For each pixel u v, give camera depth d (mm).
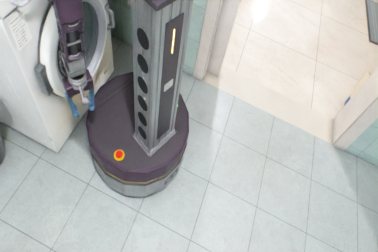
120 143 1238
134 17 800
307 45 2265
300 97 1954
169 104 1093
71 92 963
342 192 1624
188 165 1538
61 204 1320
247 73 1982
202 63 1758
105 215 1330
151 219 1358
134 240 1296
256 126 1757
